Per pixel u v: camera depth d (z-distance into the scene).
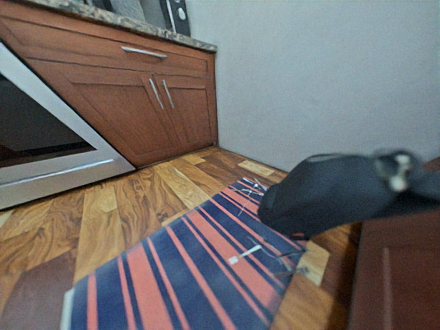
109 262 0.379
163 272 0.355
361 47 0.353
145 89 0.603
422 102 0.338
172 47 0.562
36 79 0.387
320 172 0.231
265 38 0.492
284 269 0.356
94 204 0.600
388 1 0.291
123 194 0.661
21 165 0.483
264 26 0.473
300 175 0.296
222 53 0.656
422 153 0.390
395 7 0.290
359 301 0.236
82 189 0.705
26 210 0.573
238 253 0.395
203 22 0.628
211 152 1.177
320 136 0.565
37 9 0.336
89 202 0.612
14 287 0.333
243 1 0.472
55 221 0.517
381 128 0.419
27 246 0.428
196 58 0.656
